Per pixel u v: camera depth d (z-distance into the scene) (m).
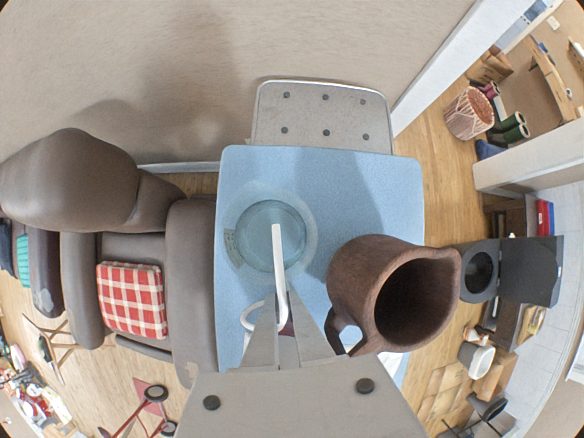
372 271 0.173
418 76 0.389
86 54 0.234
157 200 0.601
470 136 1.226
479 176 1.225
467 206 1.267
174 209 0.610
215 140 0.855
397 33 0.283
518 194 1.193
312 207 0.339
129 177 0.409
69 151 0.226
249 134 0.809
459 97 1.110
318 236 0.336
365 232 0.339
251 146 0.346
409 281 0.256
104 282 0.641
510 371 0.878
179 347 0.563
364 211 0.341
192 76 0.438
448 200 1.264
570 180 0.578
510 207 0.976
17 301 1.011
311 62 0.411
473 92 1.074
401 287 0.274
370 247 0.218
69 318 0.542
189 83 0.465
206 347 0.572
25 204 0.189
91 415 0.948
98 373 1.050
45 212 0.207
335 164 0.346
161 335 0.642
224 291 0.325
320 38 0.334
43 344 0.428
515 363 0.863
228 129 0.760
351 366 0.062
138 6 0.183
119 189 0.378
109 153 0.337
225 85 0.494
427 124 1.311
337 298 0.239
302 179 0.343
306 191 0.341
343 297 0.219
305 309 0.140
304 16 0.278
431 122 1.315
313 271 0.332
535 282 0.536
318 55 0.386
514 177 0.873
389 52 0.342
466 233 1.249
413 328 0.186
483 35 0.185
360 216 0.340
